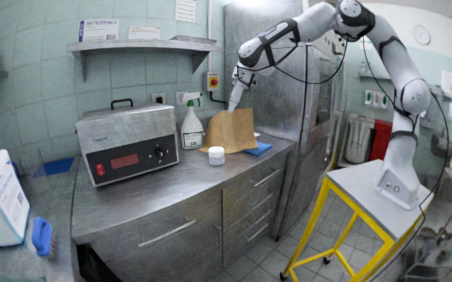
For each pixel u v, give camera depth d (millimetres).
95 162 407
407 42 1068
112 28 511
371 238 857
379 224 255
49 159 538
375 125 1545
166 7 798
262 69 582
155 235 430
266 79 936
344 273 658
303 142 835
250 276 822
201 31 1001
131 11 676
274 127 960
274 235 1093
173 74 955
